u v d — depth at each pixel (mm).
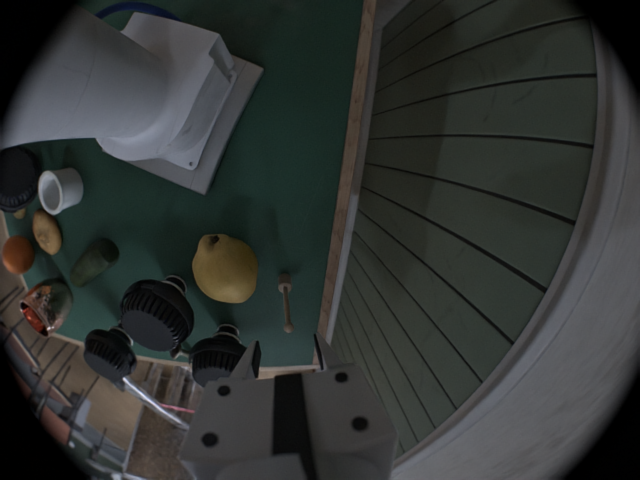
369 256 773
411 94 512
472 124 327
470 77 310
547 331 173
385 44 631
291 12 191
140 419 863
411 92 511
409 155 540
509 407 207
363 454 51
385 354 601
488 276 301
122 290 280
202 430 55
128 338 276
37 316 182
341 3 195
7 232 164
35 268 213
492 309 284
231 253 234
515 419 188
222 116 218
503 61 230
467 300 340
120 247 255
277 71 221
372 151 772
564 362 152
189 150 220
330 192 295
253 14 183
